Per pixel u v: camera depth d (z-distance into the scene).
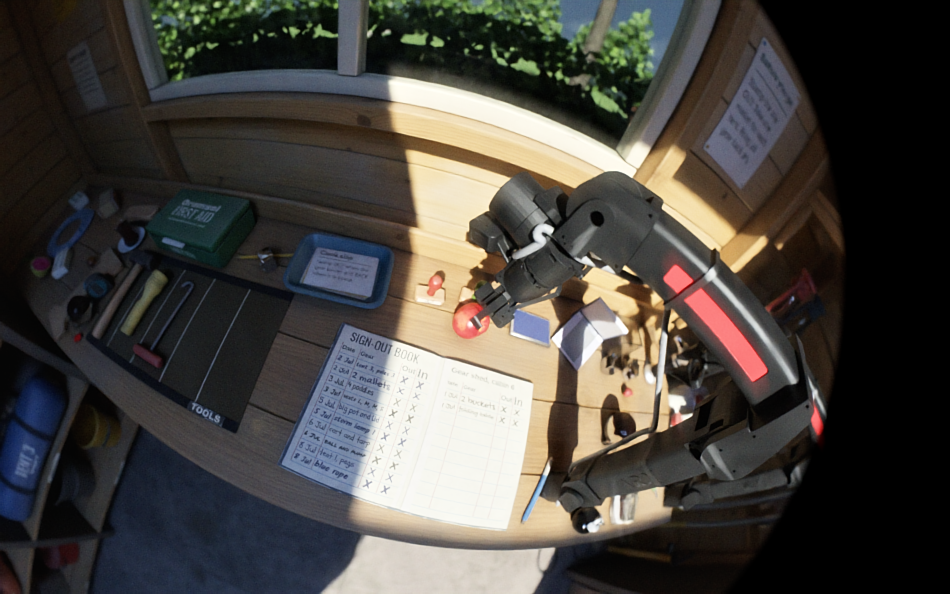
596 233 0.157
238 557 0.723
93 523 0.538
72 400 0.584
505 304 0.313
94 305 0.485
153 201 0.724
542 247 0.216
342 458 0.363
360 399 0.422
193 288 0.537
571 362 0.468
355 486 0.337
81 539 0.407
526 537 0.276
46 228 0.684
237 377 0.435
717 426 0.076
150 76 0.436
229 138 0.615
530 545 0.265
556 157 0.361
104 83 0.475
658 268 0.122
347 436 0.385
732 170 0.195
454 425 0.397
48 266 0.516
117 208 0.692
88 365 0.396
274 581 0.675
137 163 0.766
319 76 0.408
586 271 0.199
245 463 0.351
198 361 0.443
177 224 0.544
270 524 0.851
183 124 0.587
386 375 0.449
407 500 0.325
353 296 0.547
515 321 0.520
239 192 0.635
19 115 0.373
